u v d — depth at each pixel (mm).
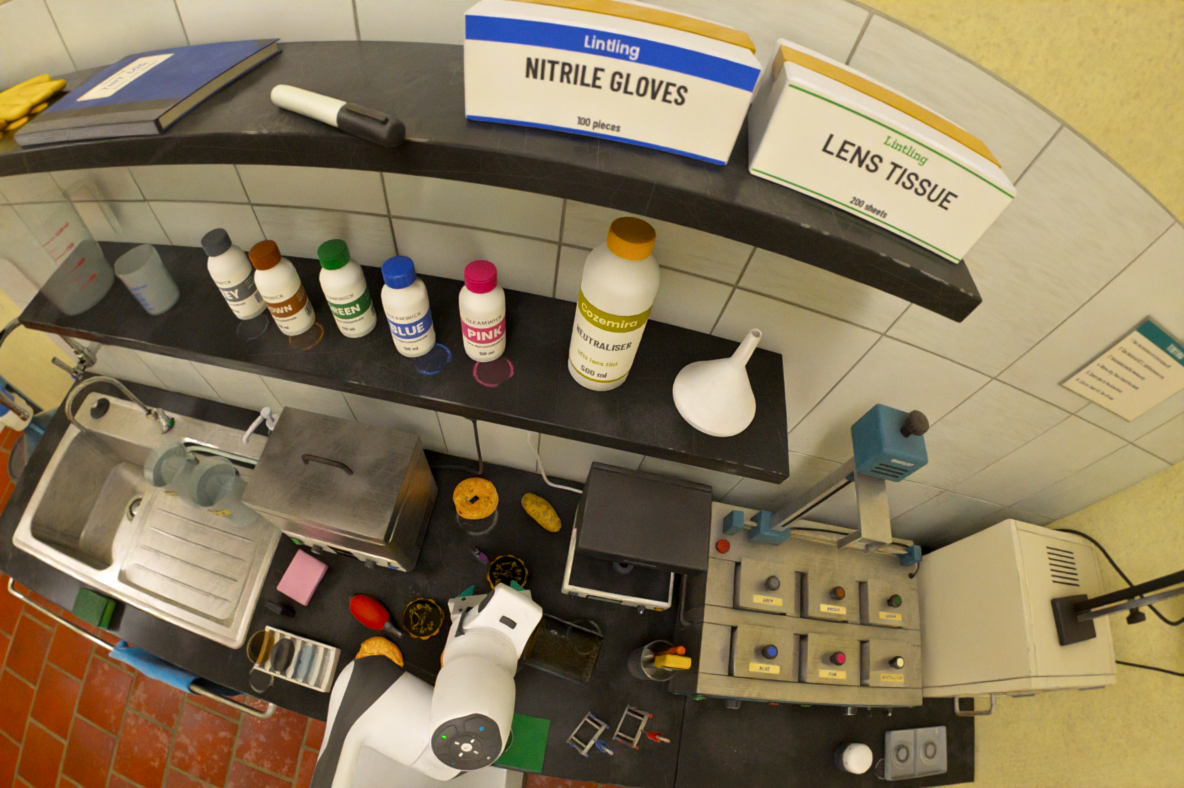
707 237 447
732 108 218
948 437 654
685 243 458
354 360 477
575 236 473
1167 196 247
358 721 409
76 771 1063
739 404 483
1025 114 251
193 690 754
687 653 787
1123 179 253
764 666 704
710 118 225
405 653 812
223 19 264
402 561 802
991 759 811
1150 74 177
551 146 234
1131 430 519
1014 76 234
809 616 772
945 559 813
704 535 745
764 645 720
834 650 730
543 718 797
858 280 260
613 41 193
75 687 1201
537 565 928
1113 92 205
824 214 248
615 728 809
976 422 606
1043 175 286
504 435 890
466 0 270
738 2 250
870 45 252
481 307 426
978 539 737
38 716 1098
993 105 256
